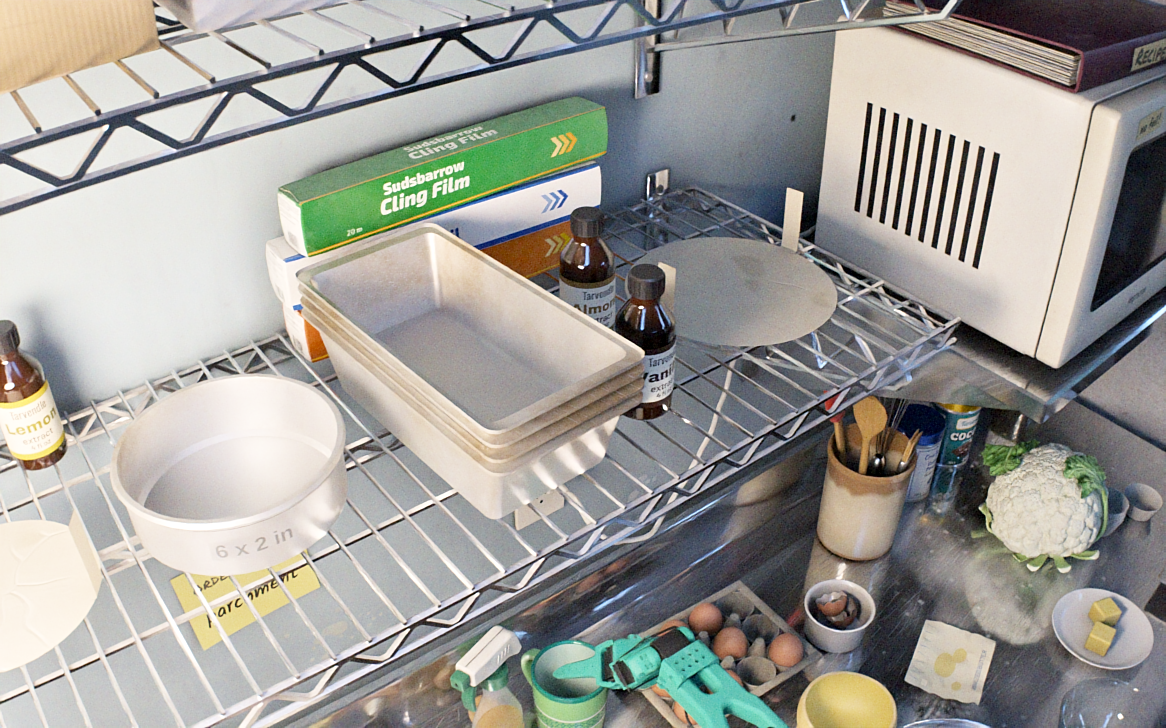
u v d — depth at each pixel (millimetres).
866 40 1043
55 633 590
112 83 710
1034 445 1459
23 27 387
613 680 1015
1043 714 1180
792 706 1218
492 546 1209
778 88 1173
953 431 1556
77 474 827
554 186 922
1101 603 1287
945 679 1236
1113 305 1026
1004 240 990
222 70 762
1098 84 891
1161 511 1482
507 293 770
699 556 1425
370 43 437
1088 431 1660
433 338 813
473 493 683
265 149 815
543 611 1254
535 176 911
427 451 715
